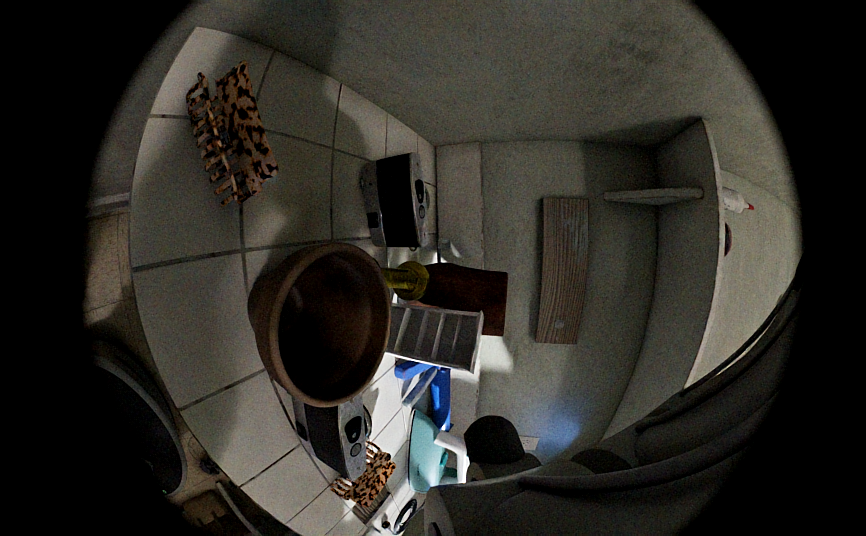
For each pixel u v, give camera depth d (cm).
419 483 37.8
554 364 48.0
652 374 30.1
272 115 14.3
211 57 5.3
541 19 10.7
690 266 22.8
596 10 6.9
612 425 40.4
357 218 28.1
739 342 20.7
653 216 34.9
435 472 38.3
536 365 49.7
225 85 6.8
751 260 18.4
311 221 21.2
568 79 19.6
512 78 22.0
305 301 19.5
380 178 26.6
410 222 27.1
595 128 31.5
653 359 31.4
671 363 24.3
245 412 12.1
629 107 20.9
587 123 30.4
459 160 48.1
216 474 30.6
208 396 9.1
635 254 38.0
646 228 36.1
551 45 14.2
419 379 46.5
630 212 37.3
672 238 28.9
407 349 31.2
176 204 7.7
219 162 10.6
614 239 39.7
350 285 18.2
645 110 19.7
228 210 12.4
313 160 20.3
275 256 17.3
